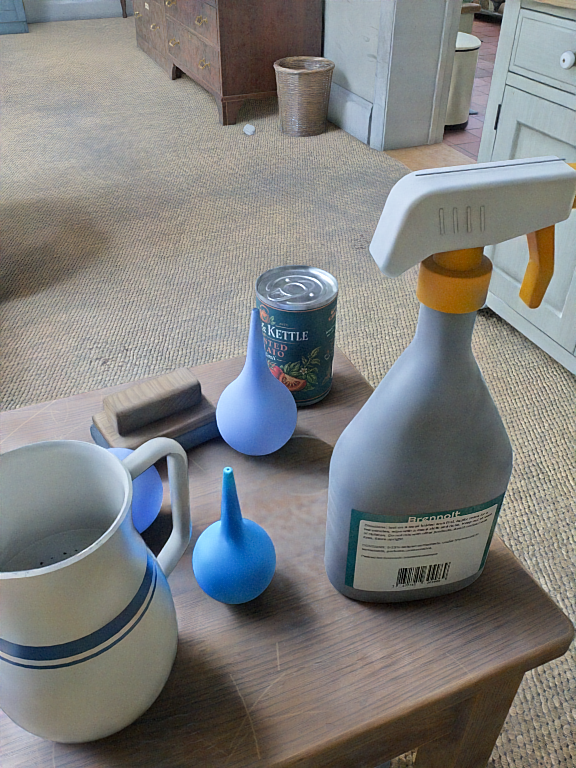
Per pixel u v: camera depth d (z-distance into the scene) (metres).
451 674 0.390
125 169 2.751
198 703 0.376
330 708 0.374
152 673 0.333
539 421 1.513
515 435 1.476
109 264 2.101
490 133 1.594
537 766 0.936
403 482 0.359
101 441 0.525
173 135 3.094
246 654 0.400
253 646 0.404
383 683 0.386
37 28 5.077
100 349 1.735
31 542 0.360
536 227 0.292
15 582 0.266
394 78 2.752
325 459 0.530
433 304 0.310
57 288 1.983
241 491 0.503
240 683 0.386
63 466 0.331
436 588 0.420
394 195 0.290
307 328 0.531
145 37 4.324
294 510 0.489
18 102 3.515
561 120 1.384
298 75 2.900
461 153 2.895
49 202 2.483
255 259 2.129
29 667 0.298
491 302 1.744
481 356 1.712
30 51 4.461
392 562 0.397
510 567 0.449
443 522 0.380
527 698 1.012
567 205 0.288
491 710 0.470
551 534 1.259
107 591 0.297
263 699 0.378
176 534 0.385
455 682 0.386
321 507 0.491
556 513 1.299
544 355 1.716
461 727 0.477
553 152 1.432
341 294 1.957
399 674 0.390
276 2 2.986
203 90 3.704
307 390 0.569
